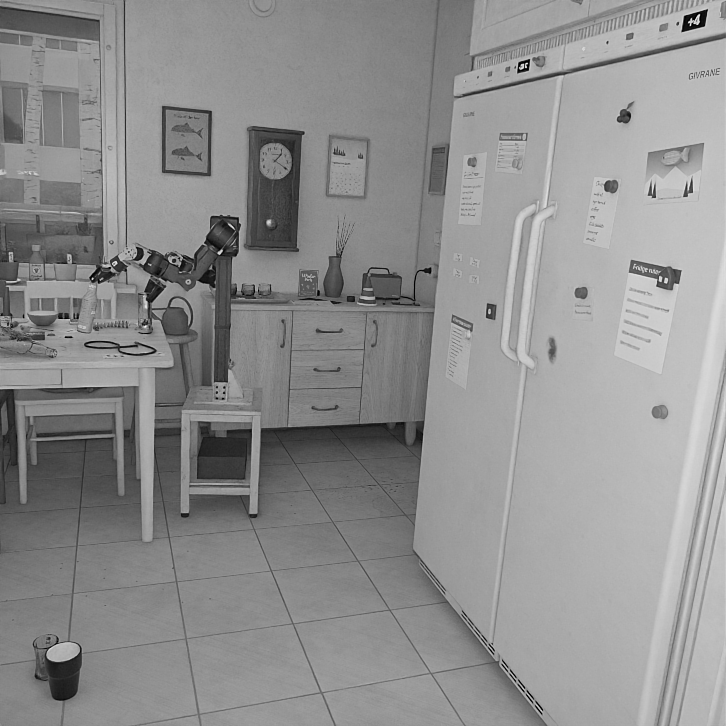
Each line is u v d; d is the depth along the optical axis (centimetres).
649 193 145.2
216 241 271.1
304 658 213.5
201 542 278.0
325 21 367.9
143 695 193.5
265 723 186.4
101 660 206.2
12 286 337.0
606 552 159.5
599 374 161.0
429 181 395.4
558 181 174.6
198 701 192.7
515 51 206.8
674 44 138.8
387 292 395.9
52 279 360.1
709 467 139.5
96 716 184.8
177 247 370.5
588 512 165.4
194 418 288.0
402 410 389.8
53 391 301.7
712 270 130.4
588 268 164.2
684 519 139.7
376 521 306.4
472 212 216.1
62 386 250.5
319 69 372.7
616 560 156.4
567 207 171.4
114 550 267.4
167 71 349.1
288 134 363.5
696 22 132.7
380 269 410.8
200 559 265.5
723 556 135.7
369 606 242.7
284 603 241.3
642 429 148.2
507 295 187.0
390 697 199.4
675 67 138.2
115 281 370.3
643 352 147.5
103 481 327.2
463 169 221.2
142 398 260.0
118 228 364.6
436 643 225.1
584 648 167.5
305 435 407.6
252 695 196.4
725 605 135.5
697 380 134.1
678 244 138.1
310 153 381.6
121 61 346.9
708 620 139.4
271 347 356.5
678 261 138.1
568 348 171.8
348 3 369.6
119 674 200.9
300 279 384.5
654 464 145.0
